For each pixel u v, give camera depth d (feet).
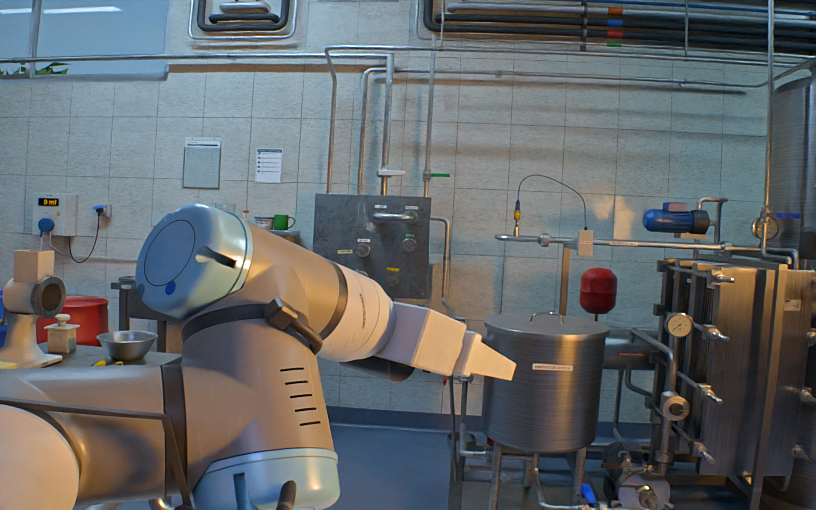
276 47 10.901
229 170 11.039
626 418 10.603
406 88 10.737
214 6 10.972
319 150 10.894
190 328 0.888
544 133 10.571
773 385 5.884
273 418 0.785
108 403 0.716
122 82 11.296
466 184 10.706
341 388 10.996
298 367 0.860
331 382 11.007
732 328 6.188
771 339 5.889
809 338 6.082
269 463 0.746
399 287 10.243
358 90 10.806
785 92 7.380
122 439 0.701
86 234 11.309
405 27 10.705
